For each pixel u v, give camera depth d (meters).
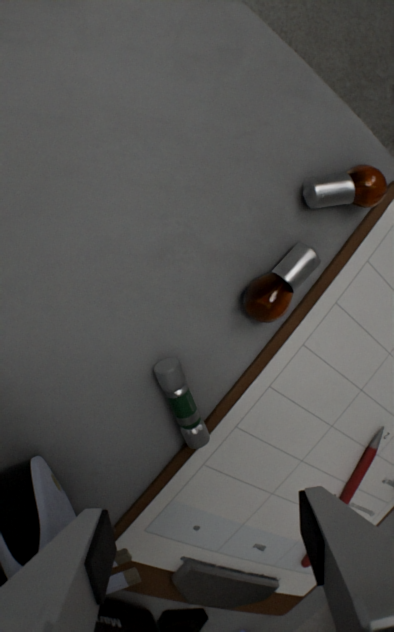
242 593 0.351
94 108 0.199
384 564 0.106
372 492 0.370
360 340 0.297
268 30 0.209
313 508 0.142
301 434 0.310
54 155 0.201
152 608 0.342
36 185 0.203
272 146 0.234
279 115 0.229
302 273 0.247
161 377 0.249
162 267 0.239
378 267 0.281
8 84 0.181
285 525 0.345
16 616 0.097
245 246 0.250
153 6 0.188
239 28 0.204
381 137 1.292
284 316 0.275
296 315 0.274
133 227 0.226
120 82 0.198
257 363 0.277
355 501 0.366
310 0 1.065
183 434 0.268
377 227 0.270
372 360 0.308
